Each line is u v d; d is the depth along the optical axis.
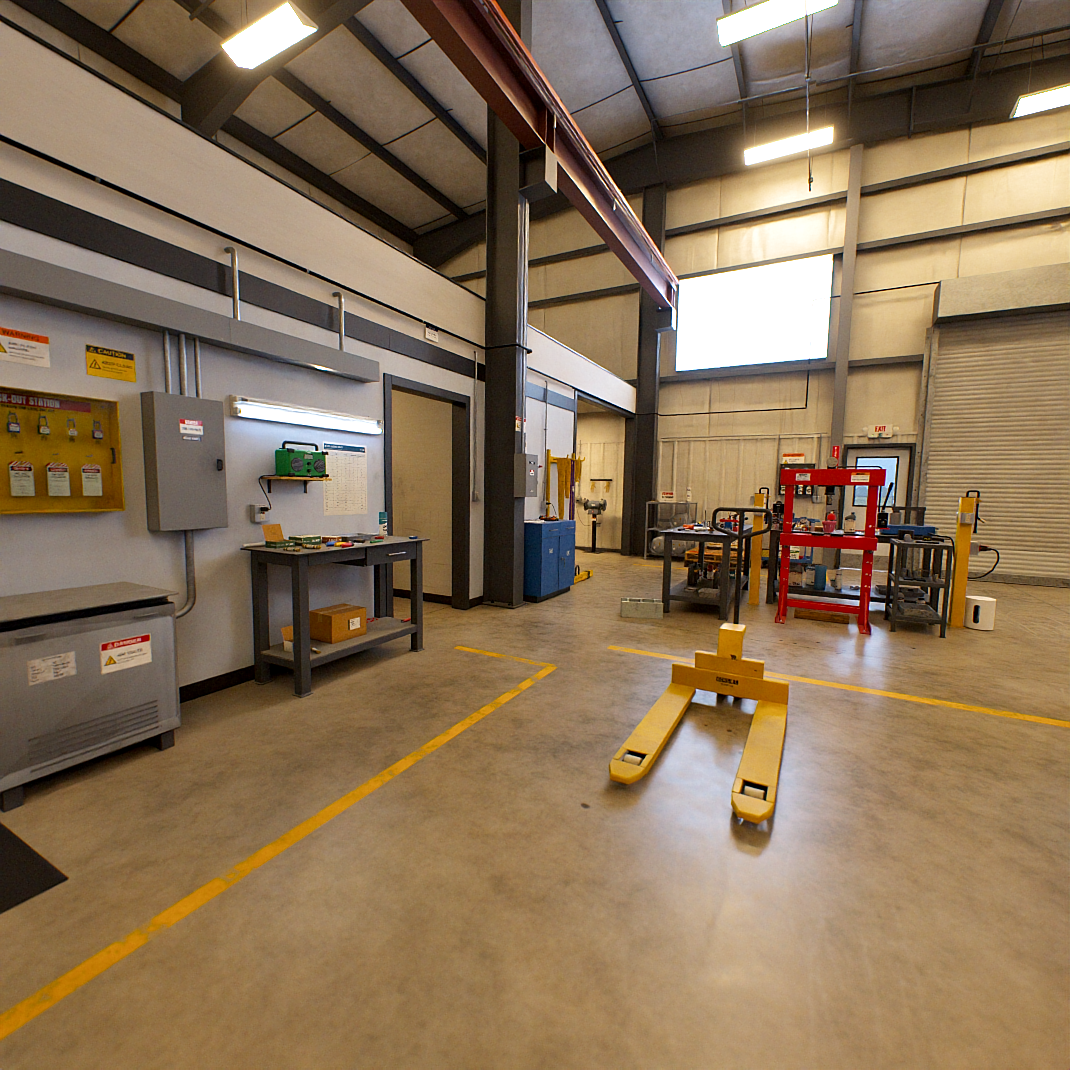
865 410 8.791
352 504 4.132
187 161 2.942
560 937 1.518
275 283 3.451
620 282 10.641
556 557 6.200
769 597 6.134
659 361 10.077
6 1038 1.217
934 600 5.232
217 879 1.717
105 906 1.600
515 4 5.255
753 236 9.397
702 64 8.054
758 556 6.029
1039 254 7.619
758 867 1.815
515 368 5.442
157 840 1.899
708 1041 1.238
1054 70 7.160
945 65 7.641
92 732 2.257
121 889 1.668
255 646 3.386
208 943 1.478
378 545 3.632
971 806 2.194
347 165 10.107
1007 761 2.573
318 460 3.596
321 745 2.612
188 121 7.962
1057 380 7.502
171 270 2.893
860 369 8.794
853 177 8.420
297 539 3.484
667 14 7.222
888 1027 1.278
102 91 2.587
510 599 5.809
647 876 1.764
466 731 2.789
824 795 2.256
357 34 7.189
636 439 10.324
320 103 8.516
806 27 5.699
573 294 10.968
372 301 4.150
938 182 8.119
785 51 7.637
